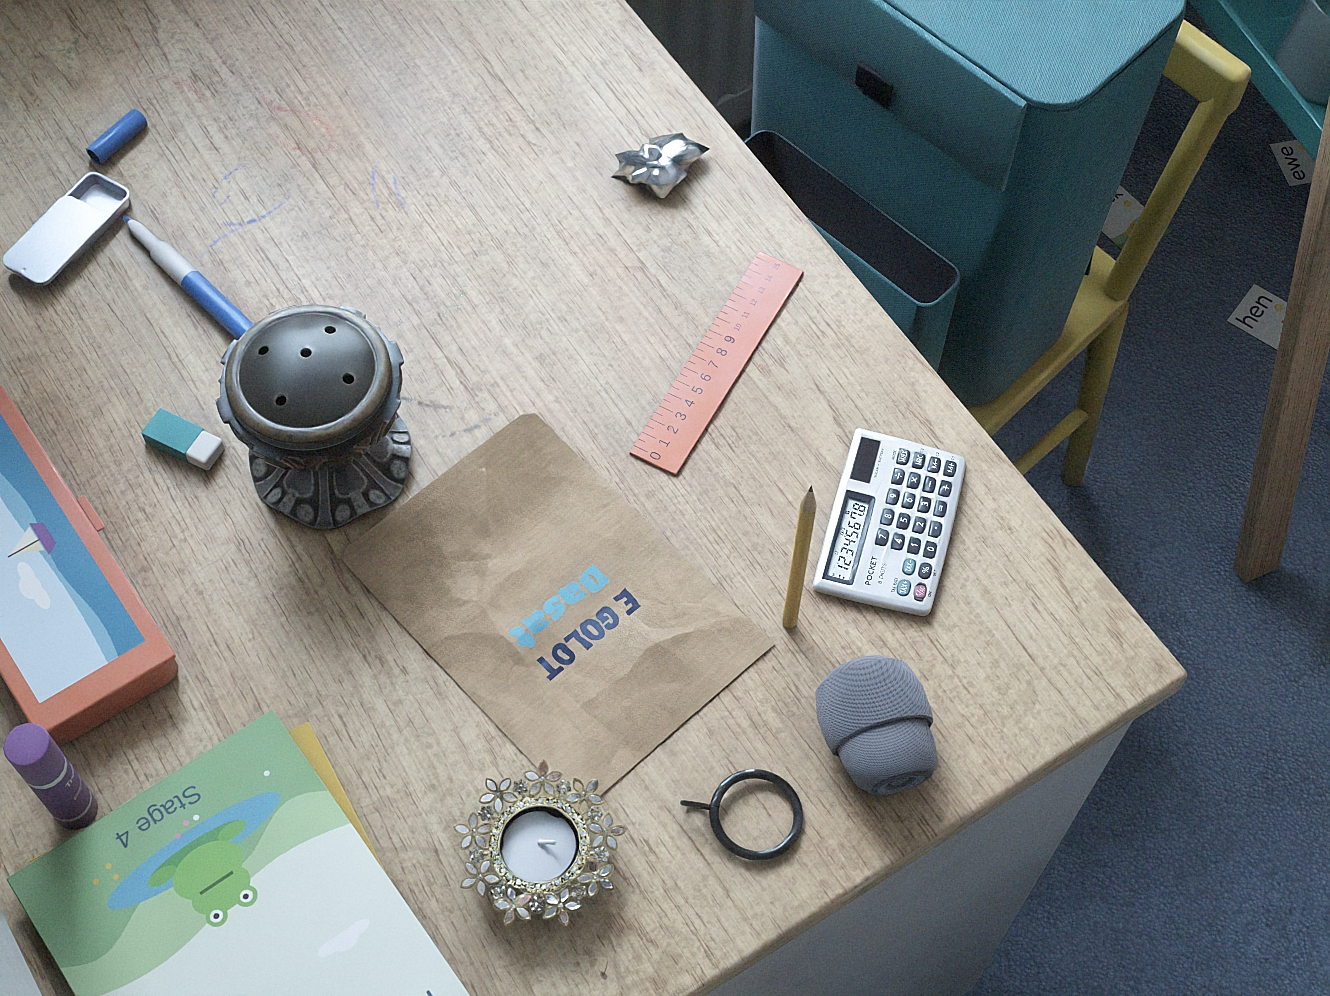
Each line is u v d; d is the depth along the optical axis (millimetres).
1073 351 1501
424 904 933
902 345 1100
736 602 1017
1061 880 1626
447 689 989
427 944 905
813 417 1075
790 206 1149
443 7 1222
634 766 970
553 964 920
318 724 978
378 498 1035
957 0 1181
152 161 1156
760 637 1006
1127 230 1968
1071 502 1809
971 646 1007
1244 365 1889
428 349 1093
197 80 1188
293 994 892
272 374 965
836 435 1070
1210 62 1320
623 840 951
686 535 1037
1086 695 994
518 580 1019
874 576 1018
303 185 1149
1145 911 1614
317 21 1214
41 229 1115
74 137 1164
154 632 971
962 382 1434
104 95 1181
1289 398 1586
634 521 1038
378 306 1107
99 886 916
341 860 925
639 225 1139
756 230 1139
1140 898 1619
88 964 897
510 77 1194
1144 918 1611
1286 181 2005
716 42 1737
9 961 827
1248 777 1675
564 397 1079
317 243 1128
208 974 896
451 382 1082
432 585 1017
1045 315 1412
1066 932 1604
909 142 1268
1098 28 1172
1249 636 1743
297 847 927
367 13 1219
